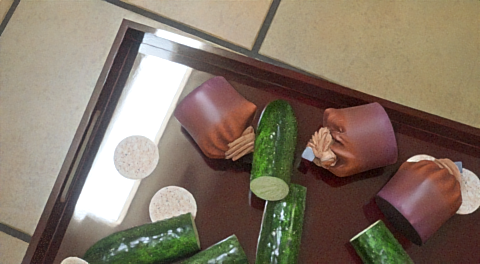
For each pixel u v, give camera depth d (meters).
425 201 0.625
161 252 0.641
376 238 0.643
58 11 0.770
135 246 0.638
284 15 0.770
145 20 0.767
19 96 0.740
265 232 0.650
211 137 0.651
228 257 0.638
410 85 0.745
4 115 0.733
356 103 0.707
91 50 0.756
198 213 0.692
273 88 0.733
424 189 0.629
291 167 0.643
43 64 0.751
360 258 0.679
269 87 0.733
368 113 0.658
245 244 0.683
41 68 0.750
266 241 0.645
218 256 0.639
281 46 0.758
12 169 0.715
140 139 0.712
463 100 0.740
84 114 0.684
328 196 0.698
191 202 0.690
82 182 0.702
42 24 0.766
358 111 0.666
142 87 0.733
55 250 0.681
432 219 0.627
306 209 0.694
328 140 0.659
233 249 0.642
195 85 0.734
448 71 0.750
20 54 0.755
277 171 0.625
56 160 0.719
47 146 0.723
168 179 0.703
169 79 0.736
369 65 0.752
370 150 0.647
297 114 0.724
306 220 0.691
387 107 0.688
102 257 0.637
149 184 0.701
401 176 0.655
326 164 0.663
